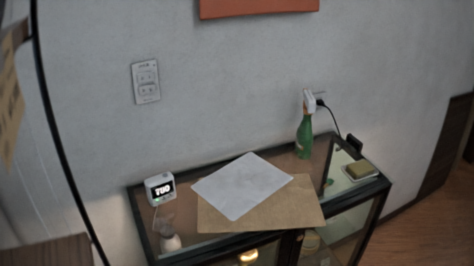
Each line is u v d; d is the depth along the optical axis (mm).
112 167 955
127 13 736
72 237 316
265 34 936
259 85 1027
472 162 2559
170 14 787
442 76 1487
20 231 903
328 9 975
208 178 1026
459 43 1429
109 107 851
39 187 867
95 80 793
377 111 1361
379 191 1002
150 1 745
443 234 1892
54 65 714
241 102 1033
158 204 923
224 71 948
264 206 931
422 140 1713
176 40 834
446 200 2169
